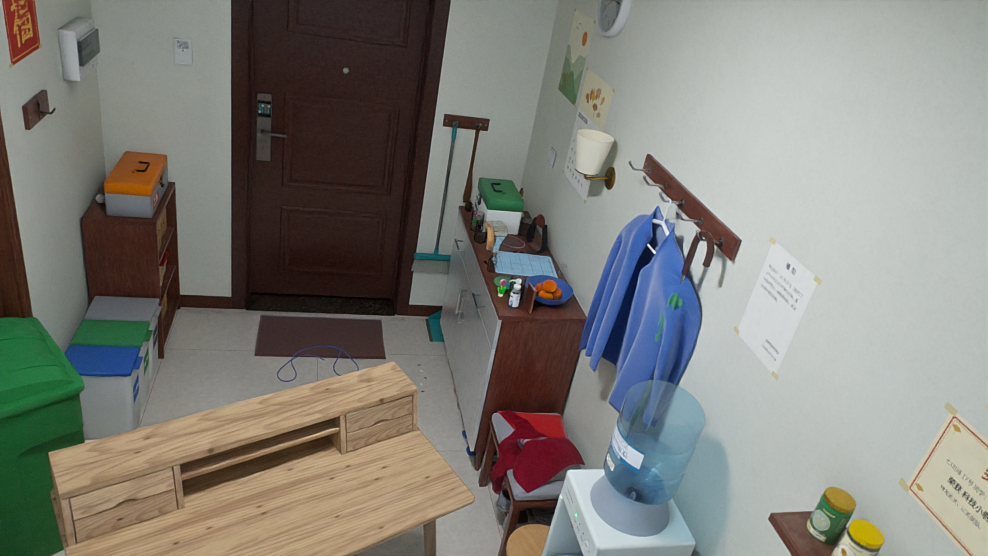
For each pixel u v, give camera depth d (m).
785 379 1.834
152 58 3.498
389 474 2.316
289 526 2.070
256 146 3.965
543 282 3.231
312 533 2.063
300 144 4.027
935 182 1.426
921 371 1.433
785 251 1.860
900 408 1.479
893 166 1.531
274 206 4.184
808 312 1.764
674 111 2.479
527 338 3.068
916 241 1.462
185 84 3.588
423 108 3.885
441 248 4.357
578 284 3.263
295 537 2.041
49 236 2.967
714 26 2.257
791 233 1.843
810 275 1.763
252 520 2.065
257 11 3.643
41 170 2.838
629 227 2.539
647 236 2.457
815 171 1.767
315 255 4.391
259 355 3.919
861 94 1.632
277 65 3.793
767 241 1.937
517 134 4.085
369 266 4.506
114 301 3.464
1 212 2.504
